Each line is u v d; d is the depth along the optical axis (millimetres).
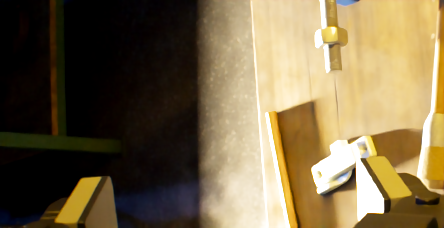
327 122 794
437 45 698
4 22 2291
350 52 781
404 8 744
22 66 2280
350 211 770
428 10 728
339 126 784
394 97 746
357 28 777
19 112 2275
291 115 824
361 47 773
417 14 735
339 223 778
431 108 698
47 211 175
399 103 742
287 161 824
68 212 162
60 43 2217
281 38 839
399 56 745
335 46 739
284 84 833
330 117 792
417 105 730
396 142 742
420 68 730
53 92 2170
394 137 744
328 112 794
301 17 823
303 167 810
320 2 809
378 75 759
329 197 787
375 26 764
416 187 186
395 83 746
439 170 679
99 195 174
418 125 728
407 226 133
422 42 730
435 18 723
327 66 738
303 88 816
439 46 697
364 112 766
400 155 738
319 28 807
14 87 2303
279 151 820
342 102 784
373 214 139
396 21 749
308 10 818
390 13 754
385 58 755
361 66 772
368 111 764
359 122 770
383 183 177
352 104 776
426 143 688
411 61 736
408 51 739
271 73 845
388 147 747
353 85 776
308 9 818
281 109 833
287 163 824
